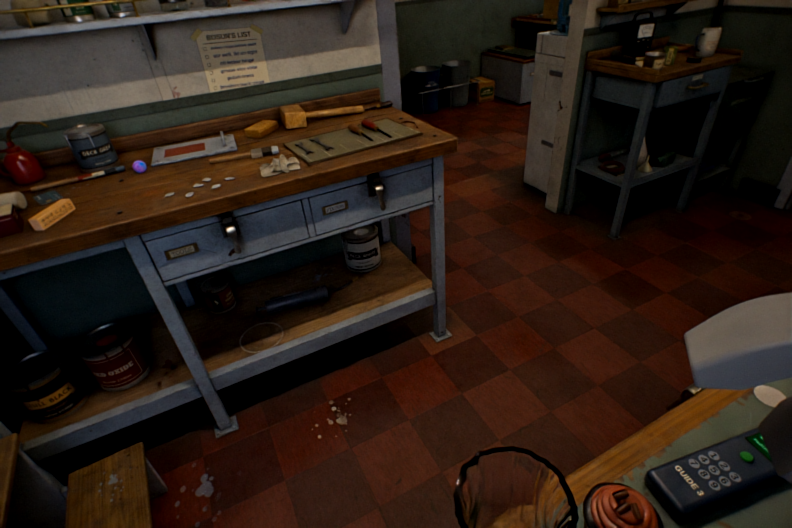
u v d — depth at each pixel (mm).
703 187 2887
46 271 1573
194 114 1546
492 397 1636
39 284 1583
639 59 2188
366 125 1507
